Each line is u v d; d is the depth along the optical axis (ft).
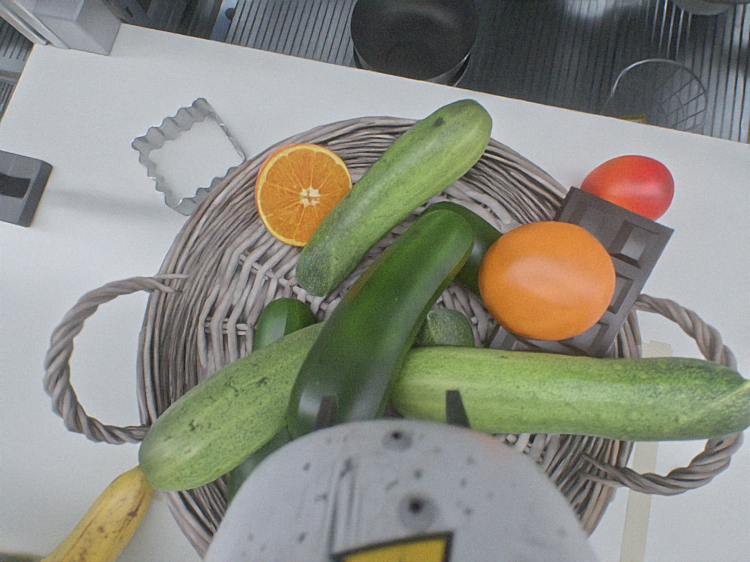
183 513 0.660
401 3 1.663
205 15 1.974
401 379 0.559
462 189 0.871
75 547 0.703
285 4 1.958
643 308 0.646
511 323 0.611
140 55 1.003
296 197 0.745
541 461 0.770
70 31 0.936
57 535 0.819
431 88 0.942
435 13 1.668
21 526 0.826
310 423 0.439
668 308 0.611
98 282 0.907
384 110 0.939
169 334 0.763
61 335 0.576
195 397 0.508
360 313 0.504
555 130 0.907
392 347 0.499
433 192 0.705
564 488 0.694
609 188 0.739
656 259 0.632
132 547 0.807
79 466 0.840
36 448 0.851
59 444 0.850
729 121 1.736
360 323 0.496
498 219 0.864
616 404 0.496
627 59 1.805
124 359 0.873
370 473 0.183
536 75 1.818
